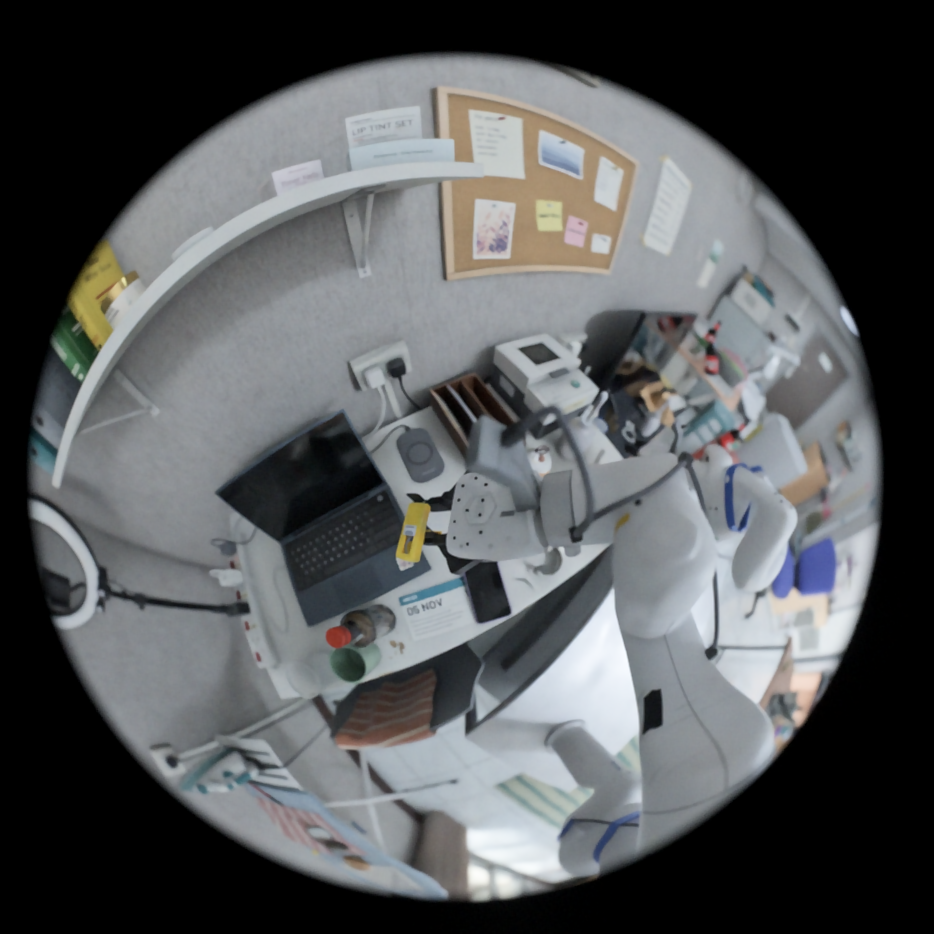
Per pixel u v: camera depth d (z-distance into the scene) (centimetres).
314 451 39.1
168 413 24.1
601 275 48.6
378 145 5.9
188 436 31.1
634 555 10.8
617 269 47.3
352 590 44.0
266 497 38.9
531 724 34.9
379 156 7.2
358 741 25.9
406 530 29.5
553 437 60.0
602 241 35.9
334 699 84.3
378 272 31.2
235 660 53.1
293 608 43.1
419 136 6.4
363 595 43.6
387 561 46.7
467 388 58.0
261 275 20.4
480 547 23.4
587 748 22.5
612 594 47.5
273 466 36.1
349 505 51.4
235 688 42.7
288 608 43.0
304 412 48.4
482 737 34.0
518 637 83.4
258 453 48.6
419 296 39.3
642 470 15.5
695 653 9.3
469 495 27.2
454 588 45.6
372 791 45.6
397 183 11.4
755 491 18.0
